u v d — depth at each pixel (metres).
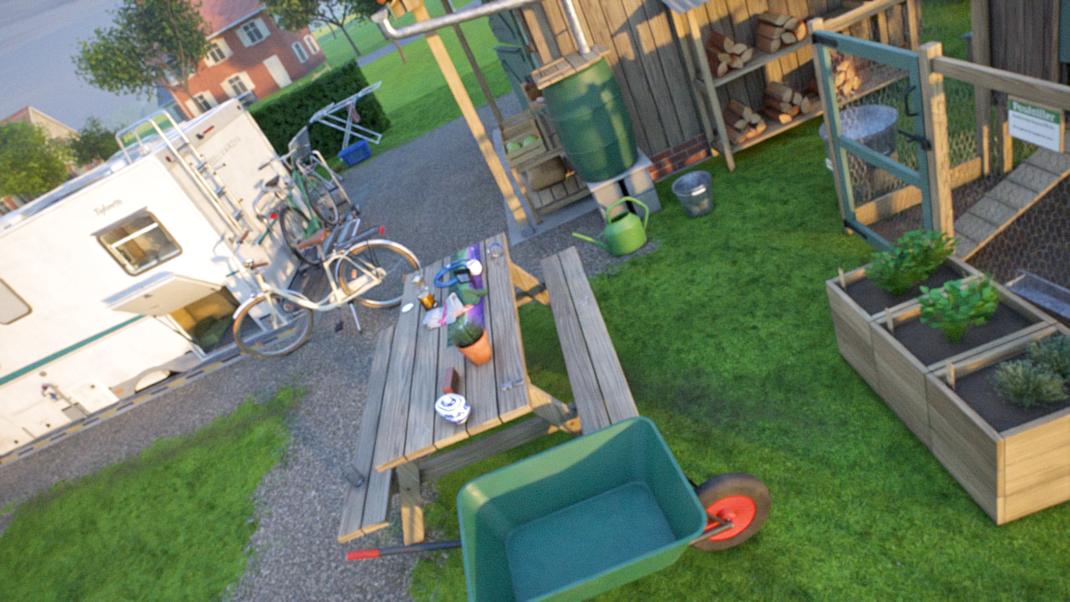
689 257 4.141
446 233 6.365
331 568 3.217
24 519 5.180
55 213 5.418
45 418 6.519
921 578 2.036
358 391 4.555
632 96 4.929
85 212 5.441
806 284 3.437
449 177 7.892
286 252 6.829
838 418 2.663
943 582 1.999
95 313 5.955
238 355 6.089
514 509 2.417
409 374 2.992
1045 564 1.917
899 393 2.428
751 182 4.592
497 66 12.727
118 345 6.161
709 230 4.305
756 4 4.660
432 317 3.302
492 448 2.892
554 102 4.413
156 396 6.136
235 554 3.637
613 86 4.398
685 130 5.112
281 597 3.199
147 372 6.332
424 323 3.313
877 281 2.521
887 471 2.380
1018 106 1.948
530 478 2.403
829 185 4.127
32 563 4.530
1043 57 2.861
